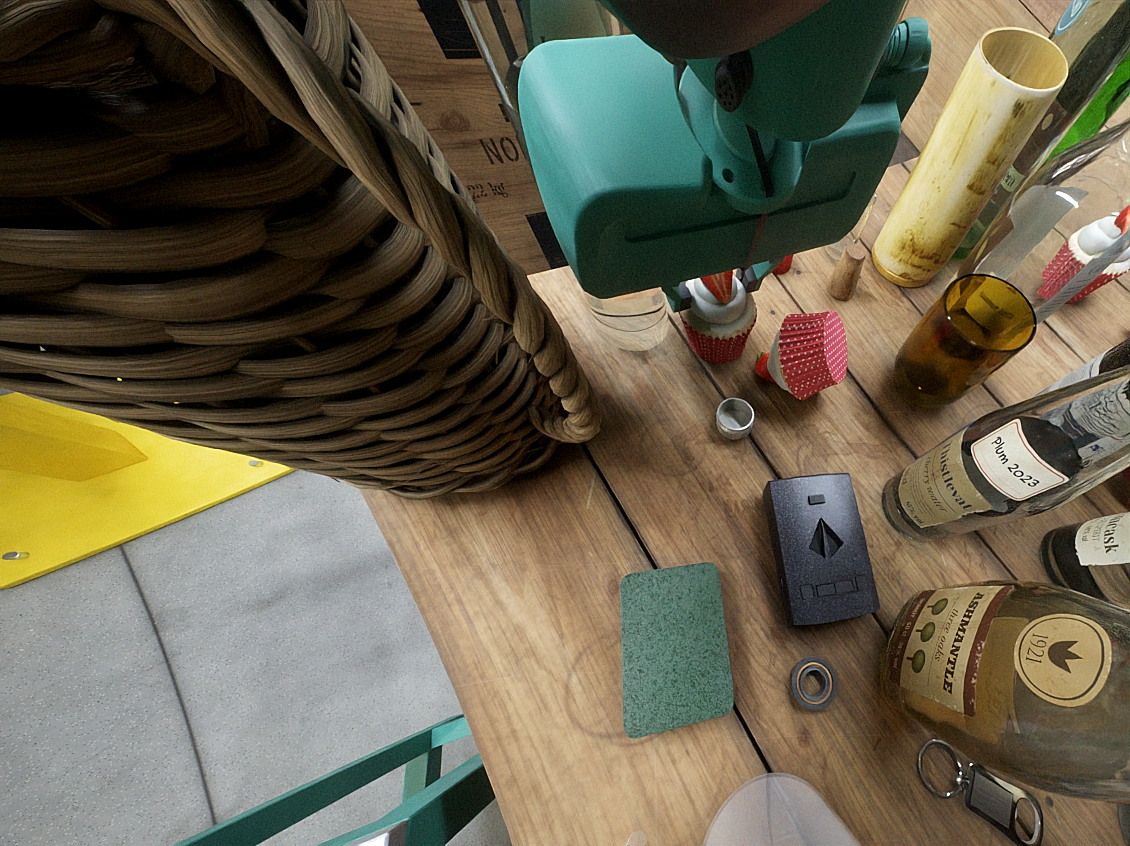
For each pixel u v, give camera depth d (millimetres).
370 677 893
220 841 452
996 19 946
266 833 485
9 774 798
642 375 291
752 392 304
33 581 881
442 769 860
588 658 222
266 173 94
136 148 84
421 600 219
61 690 836
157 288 96
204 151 89
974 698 159
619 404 280
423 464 183
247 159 92
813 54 110
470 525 235
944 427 326
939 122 291
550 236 747
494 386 169
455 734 717
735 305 261
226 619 894
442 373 149
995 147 276
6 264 89
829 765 226
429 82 539
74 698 834
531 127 143
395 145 81
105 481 937
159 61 81
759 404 302
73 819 788
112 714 832
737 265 223
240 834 466
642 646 200
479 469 205
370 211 111
